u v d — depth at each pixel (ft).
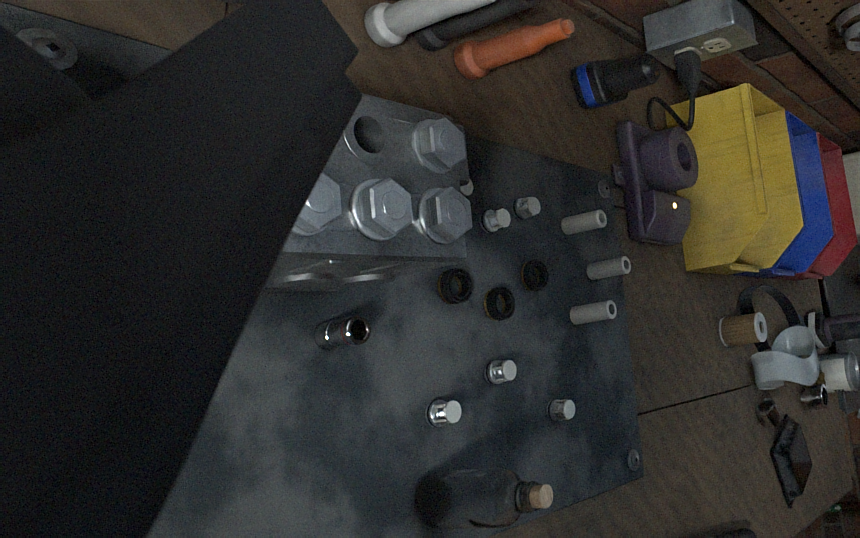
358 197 1.252
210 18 1.472
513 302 2.099
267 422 1.403
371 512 1.572
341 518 1.500
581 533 2.220
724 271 3.435
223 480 1.289
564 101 2.632
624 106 3.024
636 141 2.898
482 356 1.989
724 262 3.140
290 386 1.470
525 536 2.004
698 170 3.249
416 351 1.792
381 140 1.350
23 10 1.163
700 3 2.872
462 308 1.960
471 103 2.183
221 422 1.315
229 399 1.341
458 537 1.777
